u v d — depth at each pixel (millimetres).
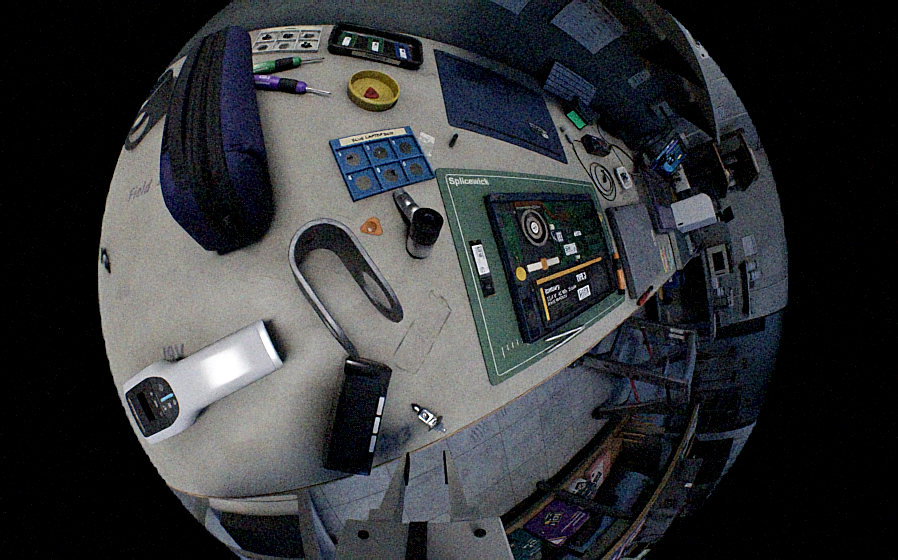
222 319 200
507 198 383
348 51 307
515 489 1183
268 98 250
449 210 349
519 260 378
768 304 1054
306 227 191
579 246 460
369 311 277
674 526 492
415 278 310
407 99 355
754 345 2229
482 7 348
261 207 187
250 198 160
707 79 229
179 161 95
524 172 450
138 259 148
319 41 289
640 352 2151
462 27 404
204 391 138
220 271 206
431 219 278
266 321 224
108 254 107
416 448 270
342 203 283
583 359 1425
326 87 293
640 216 685
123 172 117
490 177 399
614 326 519
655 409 1149
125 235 134
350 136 293
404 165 328
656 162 725
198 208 122
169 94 139
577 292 432
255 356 168
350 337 262
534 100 536
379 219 301
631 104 731
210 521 382
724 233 1595
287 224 249
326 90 293
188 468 130
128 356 119
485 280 355
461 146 387
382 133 315
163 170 90
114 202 110
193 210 120
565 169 530
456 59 430
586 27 383
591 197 526
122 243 130
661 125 881
